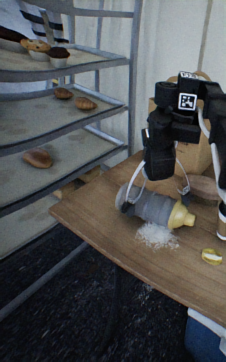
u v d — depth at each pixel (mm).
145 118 1199
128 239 521
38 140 674
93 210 568
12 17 1345
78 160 982
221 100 355
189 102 401
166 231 569
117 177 706
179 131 388
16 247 807
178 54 1006
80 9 658
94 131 1219
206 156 794
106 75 1223
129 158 806
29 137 668
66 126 798
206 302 423
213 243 568
